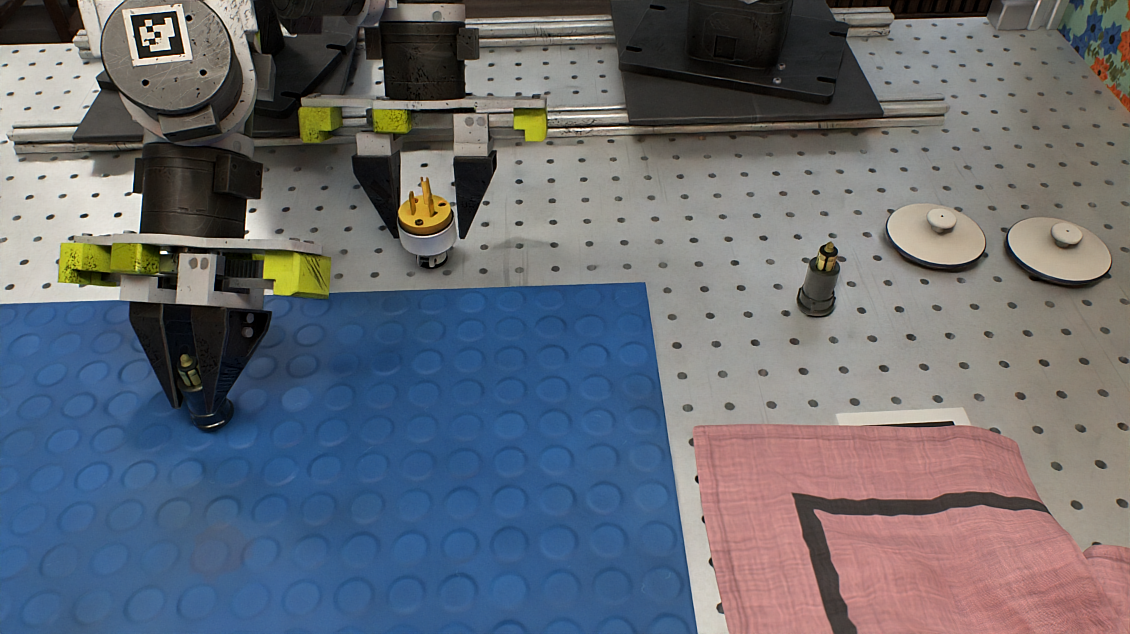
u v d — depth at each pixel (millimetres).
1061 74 785
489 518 471
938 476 486
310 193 677
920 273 607
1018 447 502
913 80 781
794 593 441
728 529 468
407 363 549
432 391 533
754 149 711
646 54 749
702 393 535
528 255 624
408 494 482
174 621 433
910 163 695
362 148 583
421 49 556
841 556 444
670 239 635
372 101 568
